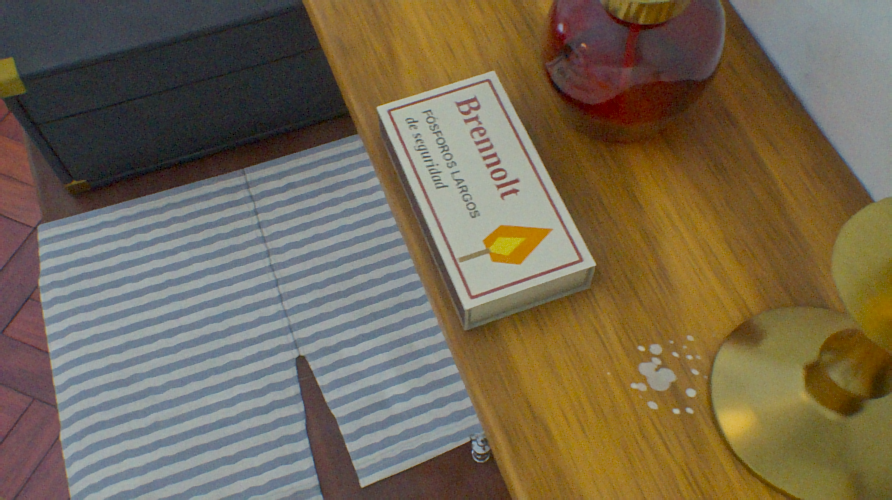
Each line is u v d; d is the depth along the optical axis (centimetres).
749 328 39.8
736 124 45.5
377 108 43.8
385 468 78.1
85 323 85.0
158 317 85.1
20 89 78.0
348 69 47.6
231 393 81.5
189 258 87.9
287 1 80.5
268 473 78.2
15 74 77.0
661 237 42.7
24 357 170.7
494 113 43.4
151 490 77.8
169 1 80.6
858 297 28.9
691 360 39.8
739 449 37.5
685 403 39.0
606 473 37.7
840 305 40.9
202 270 87.2
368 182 91.6
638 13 38.7
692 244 42.5
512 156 42.3
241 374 82.3
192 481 78.0
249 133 92.4
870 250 29.7
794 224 42.9
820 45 43.8
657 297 41.3
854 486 36.5
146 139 88.1
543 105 46.3
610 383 39.4
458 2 49.6
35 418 165.3
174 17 79.8
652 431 38.4
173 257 88.0
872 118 42.1
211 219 89.9
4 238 182.3
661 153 44.8
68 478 80.2
